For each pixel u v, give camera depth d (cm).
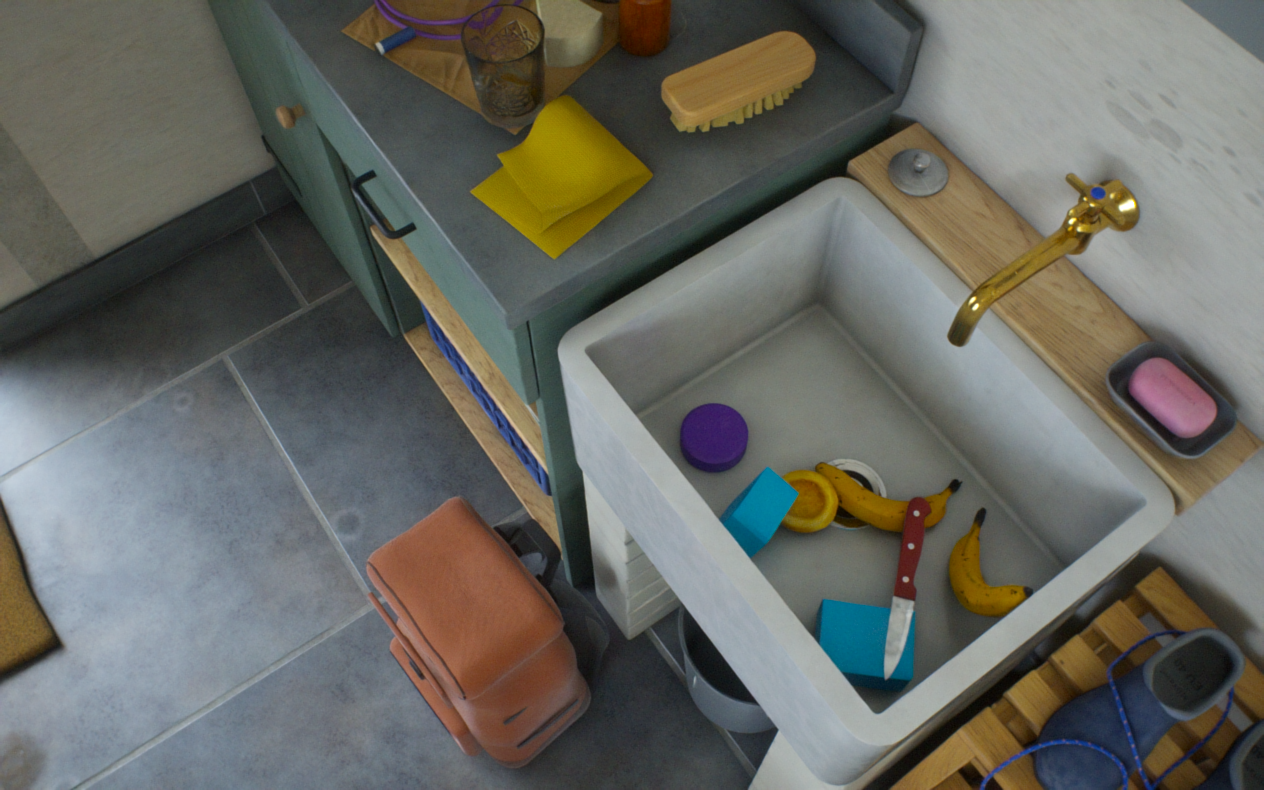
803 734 109.7
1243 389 105.3
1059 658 123.7
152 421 204.4
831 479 126.3
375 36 128.1
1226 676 119.4
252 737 176.0
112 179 199.2
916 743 156.5
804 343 138.6
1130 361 109.6
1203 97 91.9
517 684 146.5
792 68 118.4
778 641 99.0
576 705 168.2
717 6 129.7
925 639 120.1
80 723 177.2
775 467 130.4
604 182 112.7
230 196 217.8
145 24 180.1
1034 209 118.1
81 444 202.3
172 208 212.9
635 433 109.3
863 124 123.4
